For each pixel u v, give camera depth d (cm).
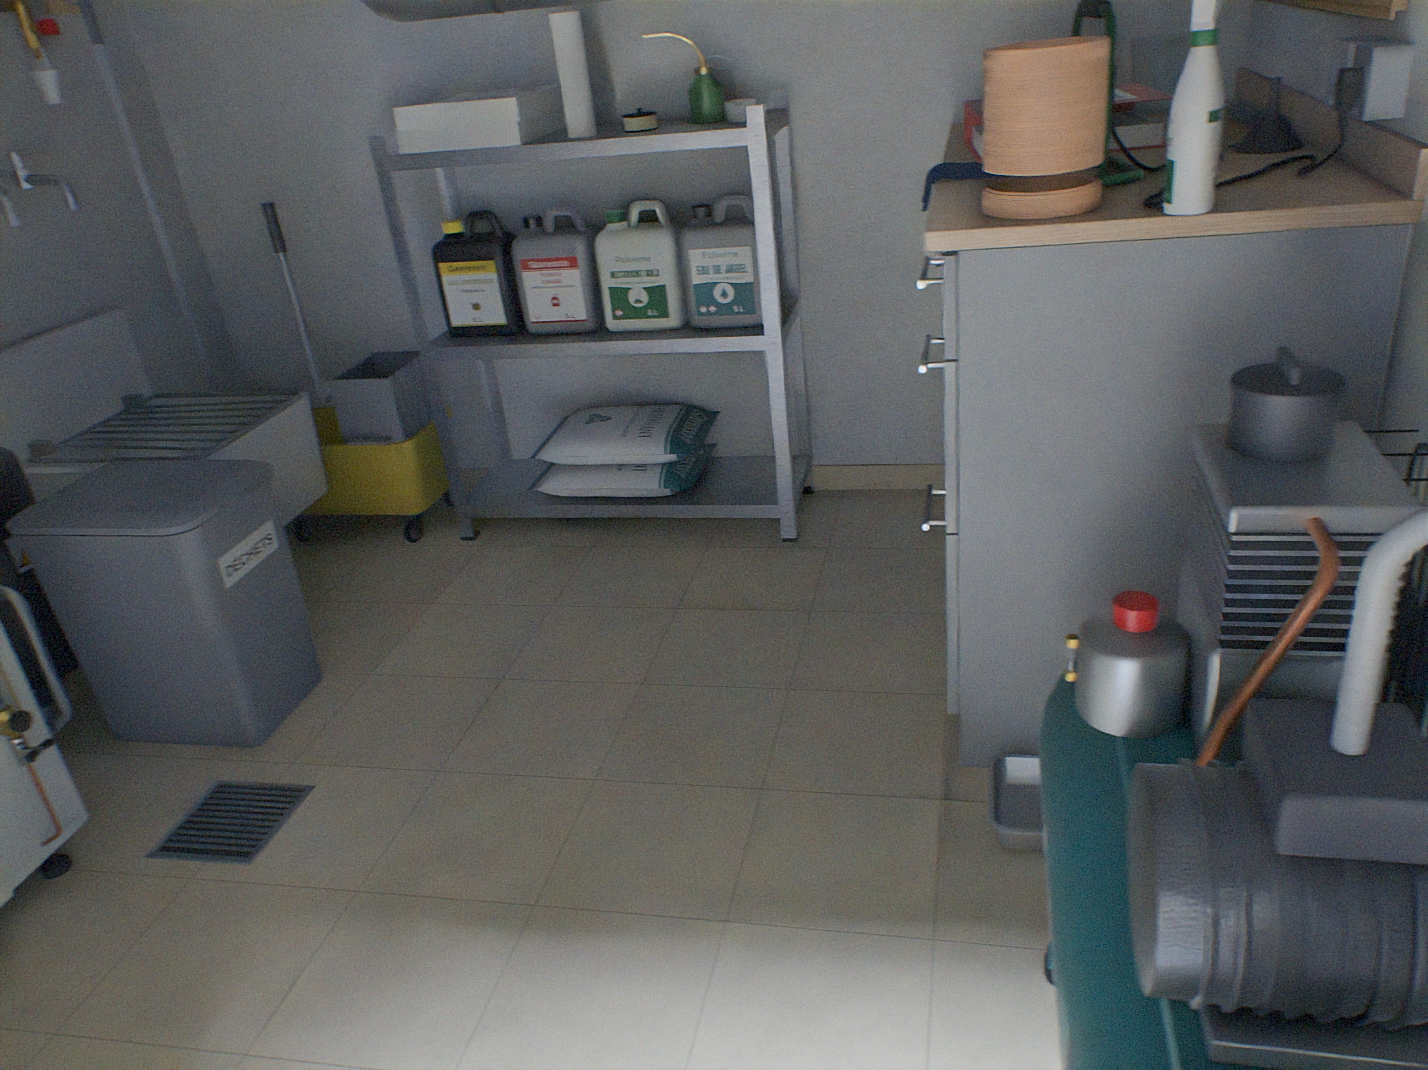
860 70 249.9
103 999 162.3
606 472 277.2
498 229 263.2
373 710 223.0
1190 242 144.4
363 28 268.4
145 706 215.3
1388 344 145.2
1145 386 153.9
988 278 151.5
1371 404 149.0
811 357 282.6
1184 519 161.4
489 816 189.9
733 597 250.0
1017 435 160.8
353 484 287.4
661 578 261.6
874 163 258.3
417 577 274.8
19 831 175.9
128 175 278.6
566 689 222.9
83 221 265.0
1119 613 108.5
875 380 281.9
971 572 172.3
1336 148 151.9
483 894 173.2
